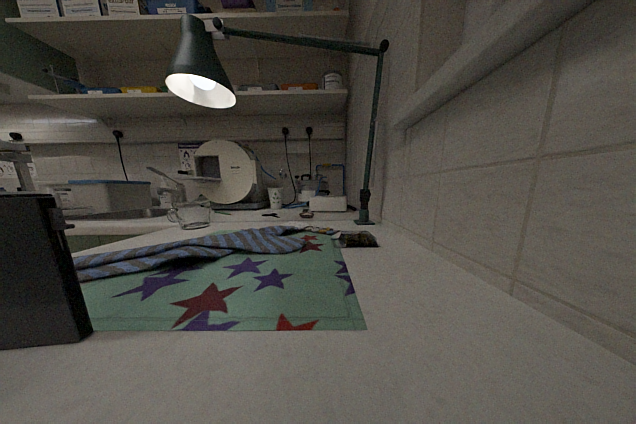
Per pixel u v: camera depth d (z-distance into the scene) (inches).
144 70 39.59
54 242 3.97
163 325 4.84
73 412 2.98
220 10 30.90
